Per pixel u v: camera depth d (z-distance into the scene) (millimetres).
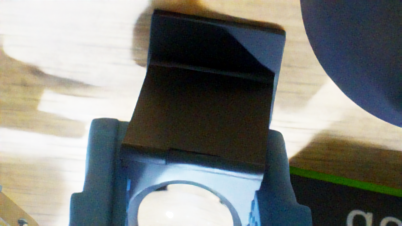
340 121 292
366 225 292
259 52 278
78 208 231
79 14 280
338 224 290
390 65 194
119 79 291
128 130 248
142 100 261
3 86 295
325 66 224
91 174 244
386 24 196
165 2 276
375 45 199
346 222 291
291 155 300
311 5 219
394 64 193
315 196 296
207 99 266
